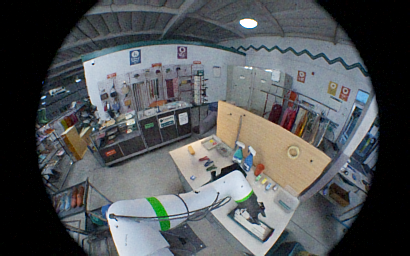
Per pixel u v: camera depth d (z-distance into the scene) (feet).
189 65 12.082
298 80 10.433
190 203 1.008
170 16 7.768
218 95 17.426
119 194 4.083
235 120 3.421
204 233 3.162
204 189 1.376
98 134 5.341
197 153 3.793
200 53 11.885
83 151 5.856
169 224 0.662
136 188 4.782
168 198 0.890
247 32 12.142
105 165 5.532
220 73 15.406
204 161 3.475
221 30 13.117
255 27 9.437
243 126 3.213
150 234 0.416
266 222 1.602
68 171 3.396
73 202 1.017
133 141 6.248
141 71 8.935
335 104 6.479
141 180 5.346
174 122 7.676
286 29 6.885
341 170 2.147
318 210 2.677
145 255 0.247
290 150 2.051
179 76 12.070
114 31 6.536
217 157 3.638
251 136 3.058
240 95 14.390
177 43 9.398
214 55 13.144
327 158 1.183
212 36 16.513
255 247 1.115
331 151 6.766
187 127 8.607
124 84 8.389
